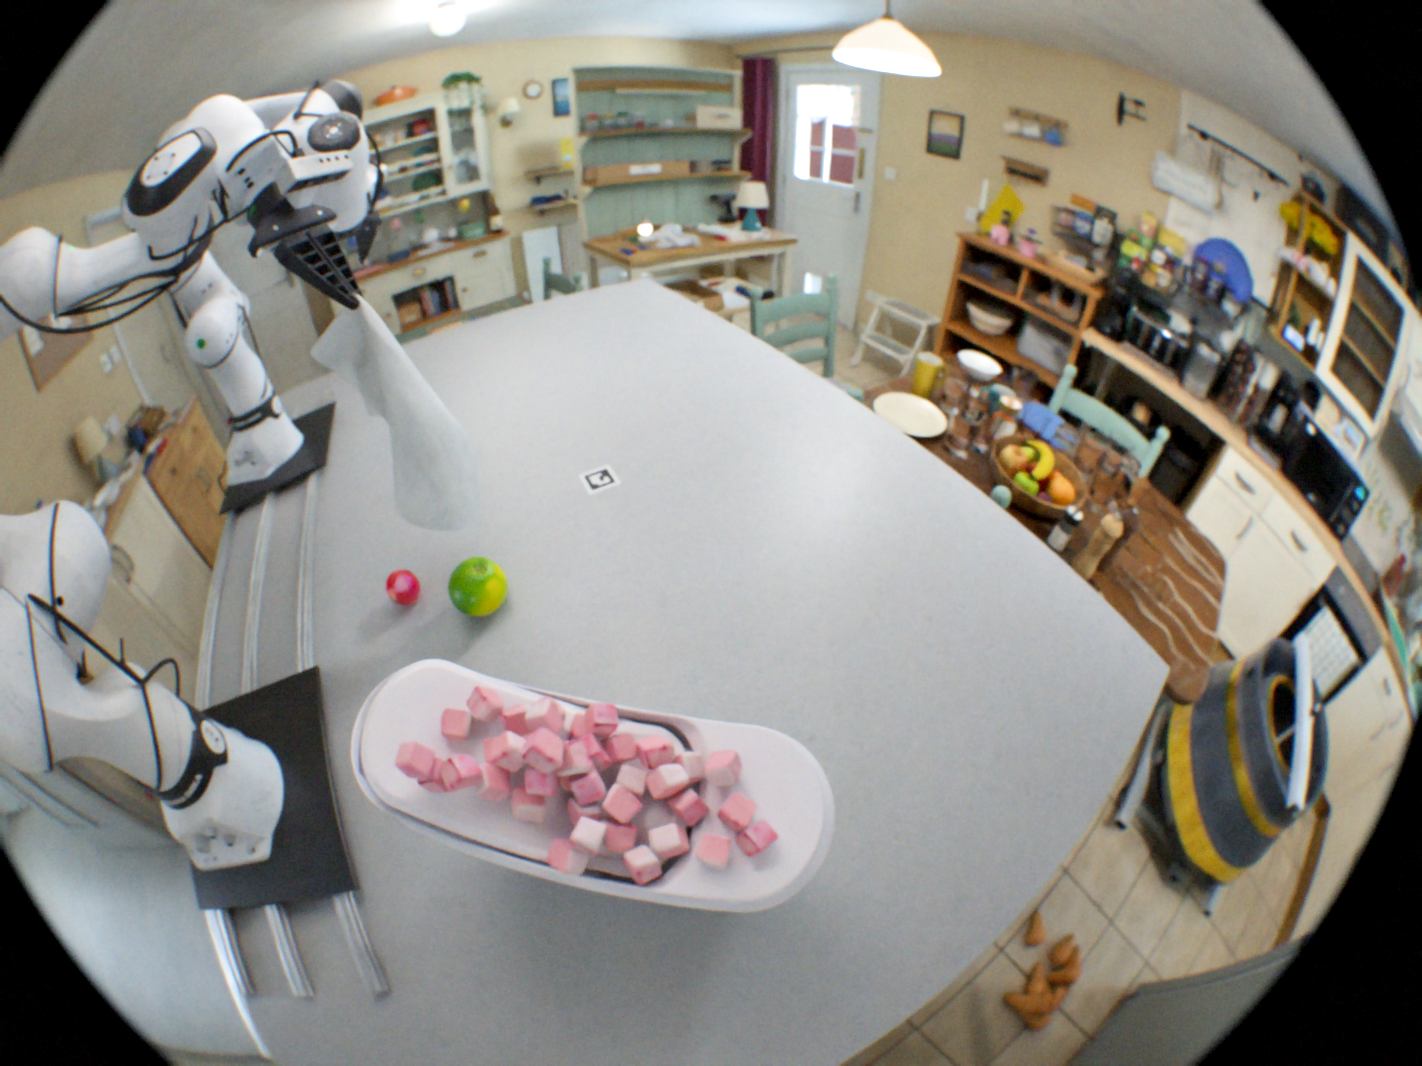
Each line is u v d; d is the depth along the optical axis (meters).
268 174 0.262
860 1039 0.205
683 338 1.143
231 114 0.203
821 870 0.349
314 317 2.617
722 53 2.841
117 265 0.198
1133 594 0.714
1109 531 0.682
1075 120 1.268
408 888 0.315
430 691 0.234
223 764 0.273
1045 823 0.337
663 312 1.278
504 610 0.577
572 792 0.223
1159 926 0.493
